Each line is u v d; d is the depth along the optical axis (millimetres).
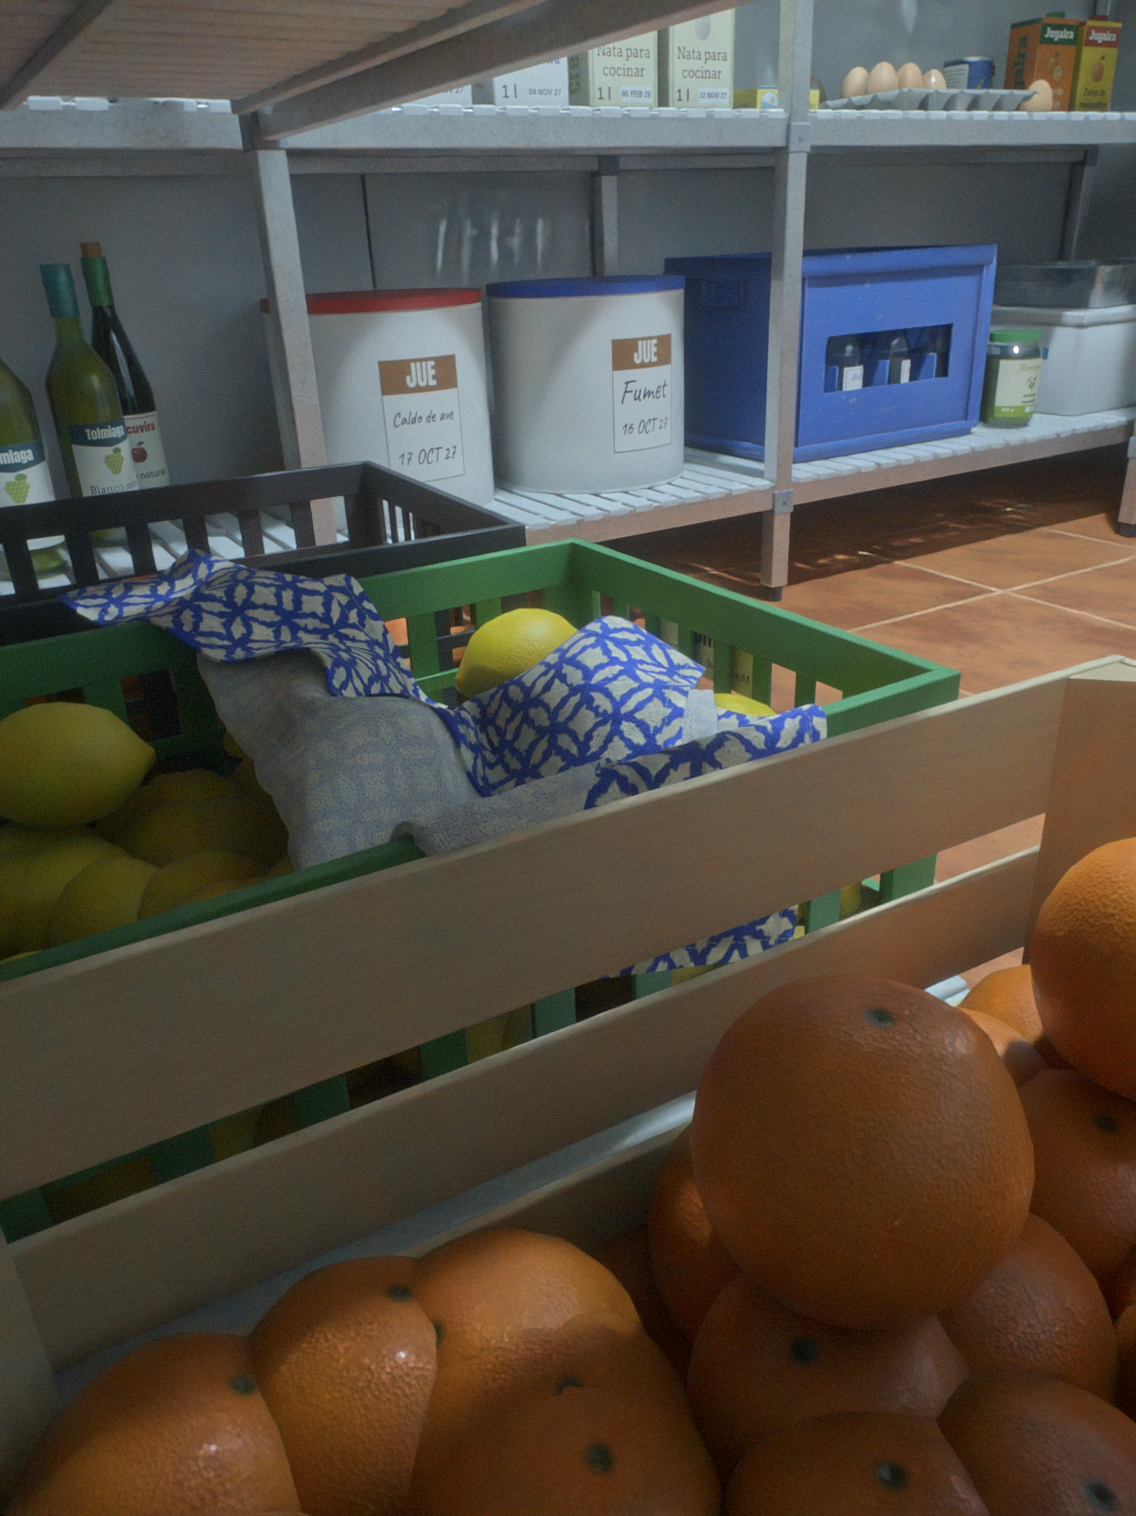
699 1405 262
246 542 938
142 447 1389
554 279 1548
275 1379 252
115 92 857
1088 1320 263
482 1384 246
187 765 679
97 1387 250
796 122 1325
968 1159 225
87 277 1321
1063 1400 239
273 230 1002
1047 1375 253
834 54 1841
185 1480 230
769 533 1539
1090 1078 313
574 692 504
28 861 500
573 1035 322
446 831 347
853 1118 226
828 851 347
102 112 979
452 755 494
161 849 521
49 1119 251
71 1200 347
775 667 1347
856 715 436
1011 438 1713
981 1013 360
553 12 560
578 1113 334
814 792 334
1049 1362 254
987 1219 226
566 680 510
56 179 1362
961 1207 223
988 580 1632
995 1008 364
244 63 742
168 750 597
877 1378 244
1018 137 1508
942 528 1917
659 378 1443
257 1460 238
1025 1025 353
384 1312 262
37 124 959
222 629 568
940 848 374
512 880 290
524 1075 318
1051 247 2240
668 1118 432
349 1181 300
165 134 1009
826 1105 228
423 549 701
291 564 664
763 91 1456
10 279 1374
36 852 508
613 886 308
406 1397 247
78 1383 341
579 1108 334
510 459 1508
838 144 1369
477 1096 312
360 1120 295
